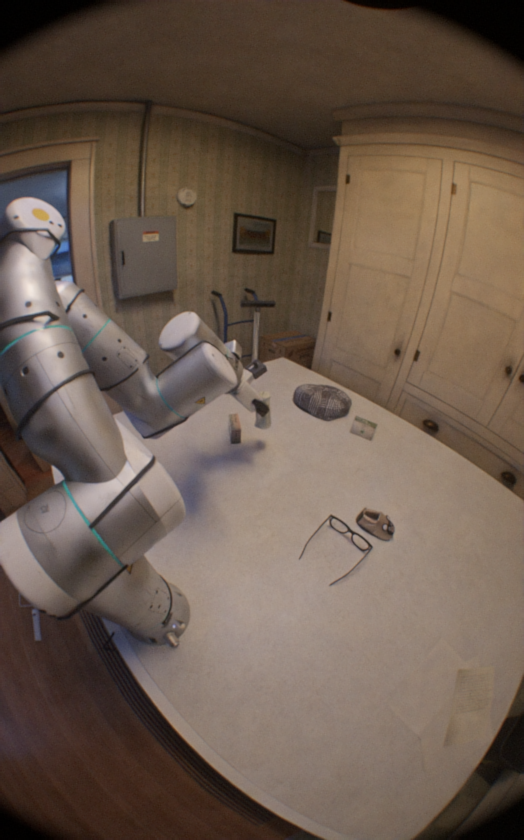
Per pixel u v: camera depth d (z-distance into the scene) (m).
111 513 0.205
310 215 1.604
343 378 1.571
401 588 0.500
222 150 0.988
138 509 0.222
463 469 0.835
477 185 0.470
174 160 0.897
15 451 1.761
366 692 0.309
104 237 0.987
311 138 1.020
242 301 1.111
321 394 1.038
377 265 1.069
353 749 0.202
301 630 0.437
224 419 1.006
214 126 0.830
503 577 0.460
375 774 0.136
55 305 0.206
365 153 0.726
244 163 1.127
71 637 0.809
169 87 0.415
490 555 0.529
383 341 1.257
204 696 0.313
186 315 0.460
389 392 1.346
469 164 0.423
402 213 0.823
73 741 0.354
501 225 0.504
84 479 0.210
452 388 1.040
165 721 0.580
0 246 0.154
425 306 0.984
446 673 0.298
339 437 0.957
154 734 0.513
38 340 0.184
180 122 0.719
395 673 0.332
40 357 0.185
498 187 0.399
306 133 0.955
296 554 0.588
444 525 0.639
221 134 0.895
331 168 1.232
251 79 0.407
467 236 0.658
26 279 0.173
